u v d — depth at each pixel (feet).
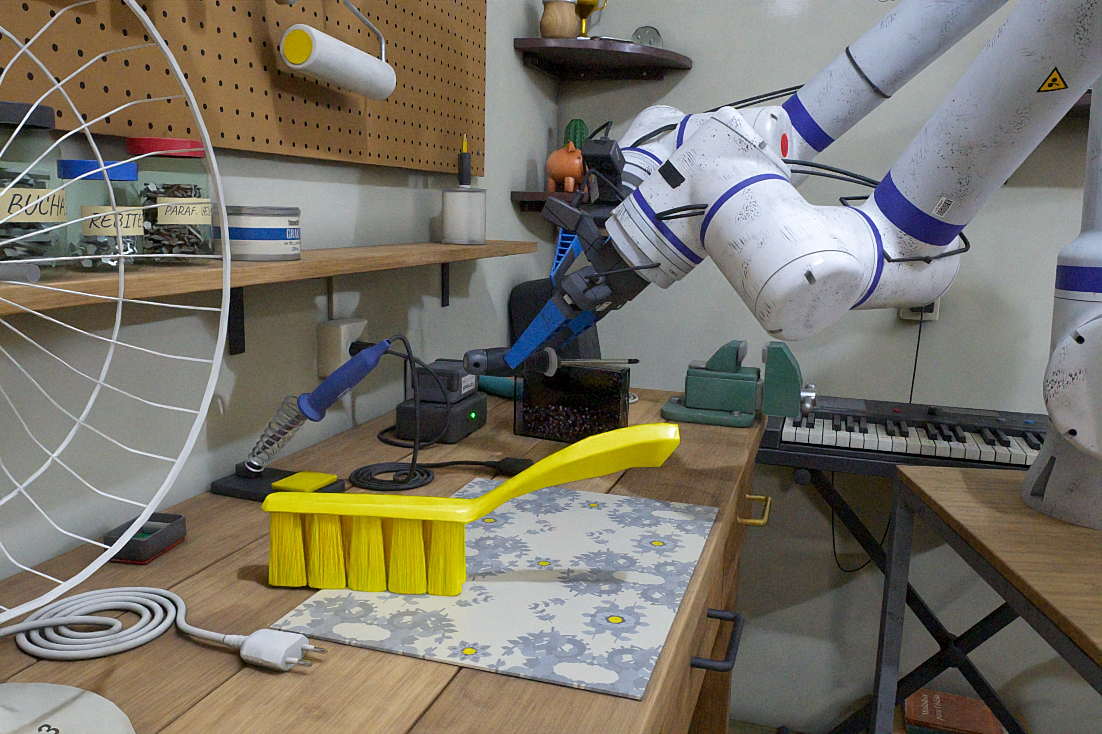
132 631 2.095
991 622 5.510
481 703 1.862
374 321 4.247
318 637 2.108
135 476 2.839
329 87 3.591
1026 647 6.289
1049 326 5.919
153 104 2.689
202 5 2.856
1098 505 3.554
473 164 5.050
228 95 3.010
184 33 2.790
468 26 4.835
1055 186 5.778
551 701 1.877
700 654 2.992
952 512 3.716
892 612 4.454
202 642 2.085
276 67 3.249
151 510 1.585
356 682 1.927
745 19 6.176
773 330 2.601
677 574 2.523
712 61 6.286
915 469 4.337
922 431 5.413
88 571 1.448
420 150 4.405
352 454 3.671
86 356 2.613
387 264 3.463
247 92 3.104
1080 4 2.191
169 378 2.951
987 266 5.972
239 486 3.096
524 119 5.999
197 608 2.257
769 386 4.370
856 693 6.705
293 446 3.678
